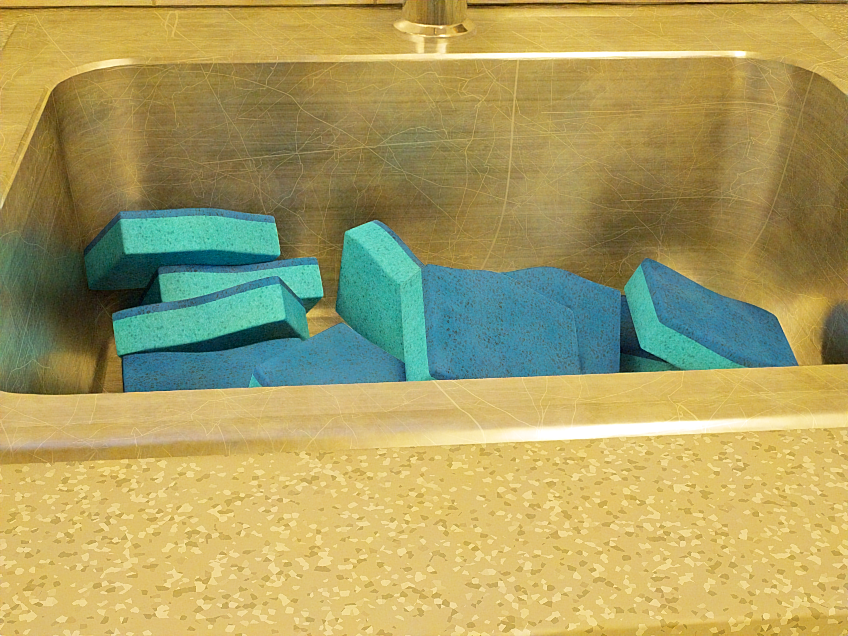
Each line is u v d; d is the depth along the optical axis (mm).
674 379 462
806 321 795
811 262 790
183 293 743
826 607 362
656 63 804
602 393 453
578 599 362
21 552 374
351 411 439
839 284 752
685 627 356
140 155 790
